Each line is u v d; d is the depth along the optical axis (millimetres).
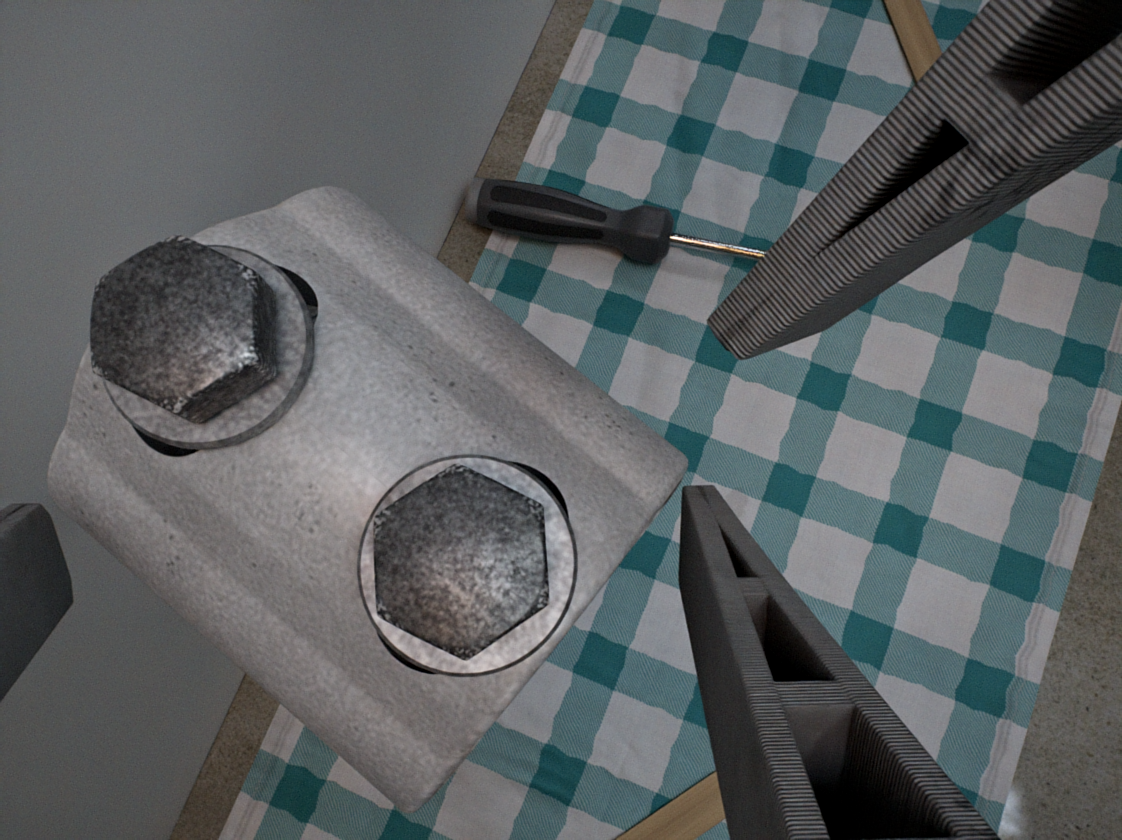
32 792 286
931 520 405
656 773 389
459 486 82
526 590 80
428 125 391
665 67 474
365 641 94
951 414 416
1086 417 411
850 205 54
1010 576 396
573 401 107
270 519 93
